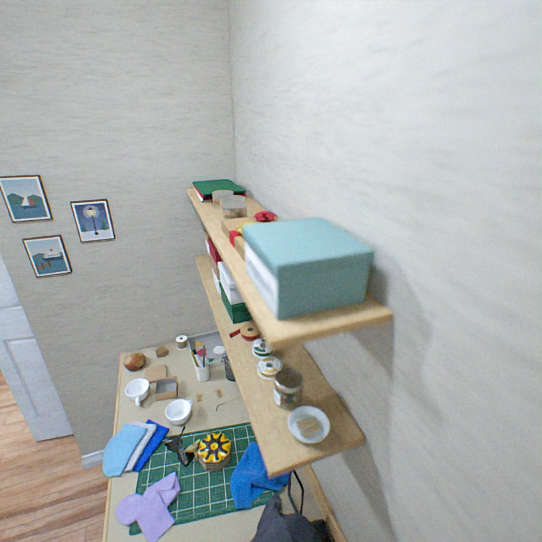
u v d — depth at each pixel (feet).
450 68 1.206
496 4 1.023
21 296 4.390
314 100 2.202
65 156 3.886
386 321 1.736
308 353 2.966
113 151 4.033
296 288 1.613
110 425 5.827
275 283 1.595
